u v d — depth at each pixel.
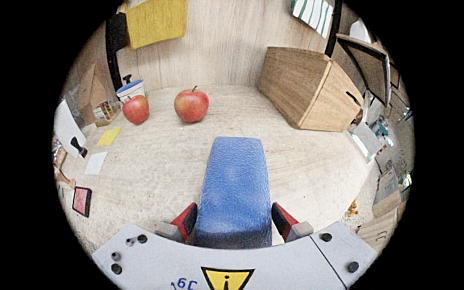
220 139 0.136
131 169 0.108
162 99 0.256
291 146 0.183
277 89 0.261
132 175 0.103
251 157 0.115
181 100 0.142
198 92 0.154
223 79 0.363
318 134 0.238
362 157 0.221
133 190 0.090
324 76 0.116
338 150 0.209
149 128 0.168
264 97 0.338
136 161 0.118
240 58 0.304
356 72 0.275
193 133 0.173
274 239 0.082
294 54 0.160
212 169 0.101
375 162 1.917
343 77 0.109
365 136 0.271
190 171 0.127
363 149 0.237
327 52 0.231
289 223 0.055
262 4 0.117
